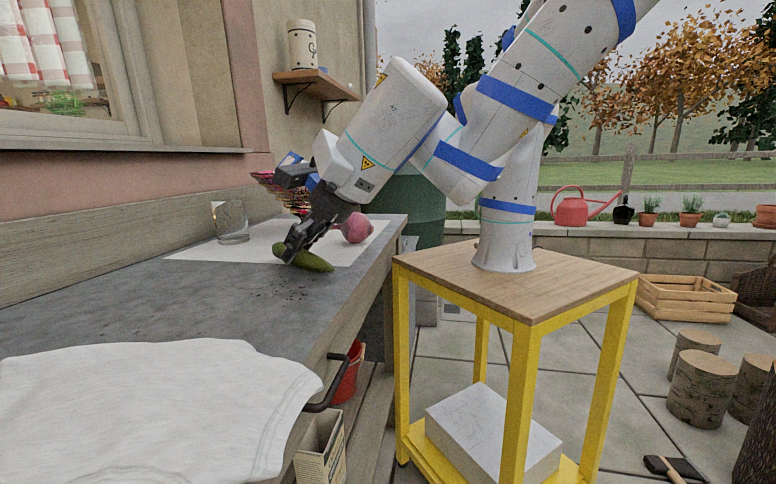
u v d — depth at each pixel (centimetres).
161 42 95.1
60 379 26.7
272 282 52.3
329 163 43.0
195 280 54.3
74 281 53.9
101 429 22.1
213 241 80.7
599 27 36.8
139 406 23.3
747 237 207.4
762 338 180.9
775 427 87.4
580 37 37.5
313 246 73.2
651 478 106.2
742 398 125.2
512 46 42.5
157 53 96.3
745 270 214.1
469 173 48.7
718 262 216.2
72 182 54.0
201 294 48.4
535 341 57.1
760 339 180.0
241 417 23.3
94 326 39.7
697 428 124.0
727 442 117.7
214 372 27.9
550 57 39.2
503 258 76.6
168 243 71.8
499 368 162.2
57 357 28.6
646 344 178.5
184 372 27.5
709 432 122.1
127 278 56.2
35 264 48.7
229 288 50.4
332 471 70.0
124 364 27.9
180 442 21.2
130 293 49.6
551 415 132.2
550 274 74.8
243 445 21.6
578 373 157.6
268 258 65.2
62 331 38.7
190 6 90.4
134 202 64.3
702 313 196.4
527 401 60.6
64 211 53.0
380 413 102.3
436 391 147.6
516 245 75.6
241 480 20.0
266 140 110.5
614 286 69.0
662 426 125.8
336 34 176.5
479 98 45.2
